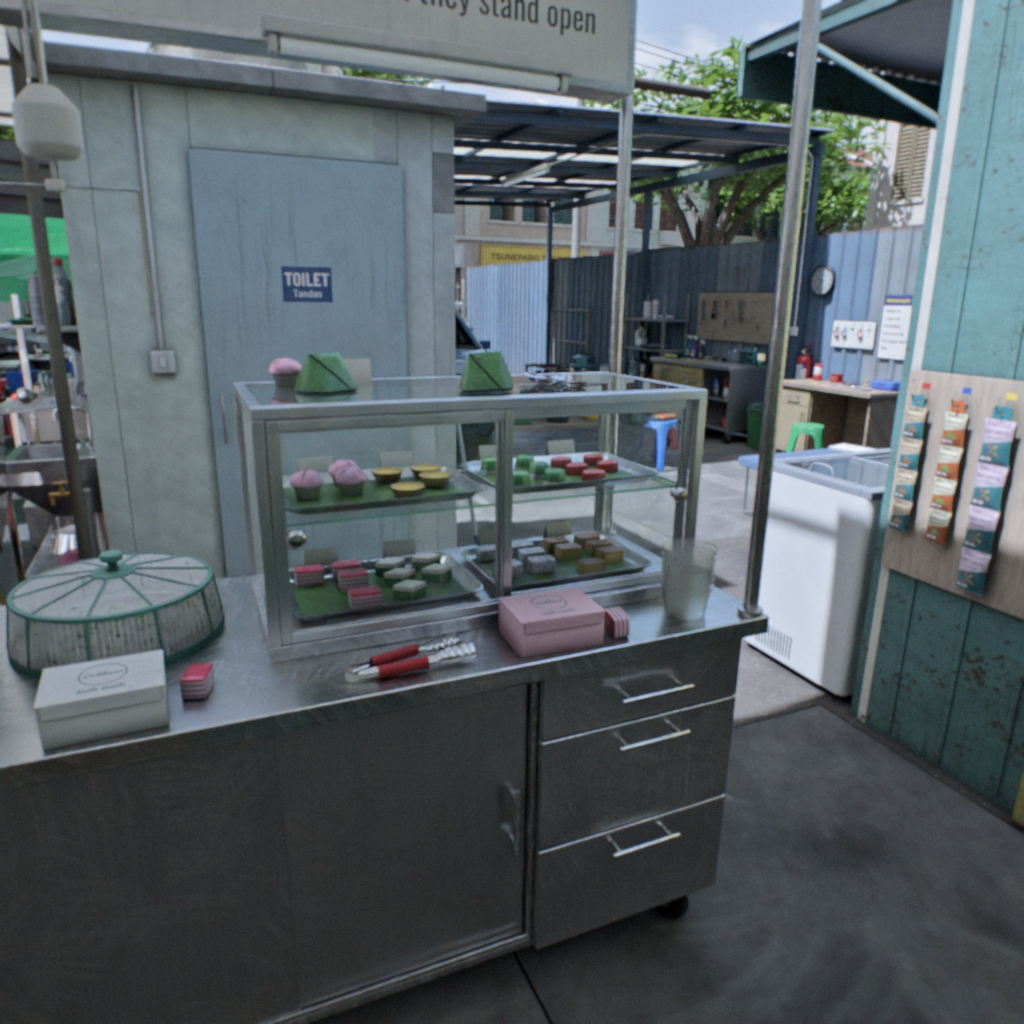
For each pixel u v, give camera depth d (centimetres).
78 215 267.5
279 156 286.5
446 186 318.2
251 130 283.1
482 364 145.2
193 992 130.3
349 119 296.1
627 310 1001.7
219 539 316.8
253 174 284.4
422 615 143.3
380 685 126.5
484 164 825.9
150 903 122.8
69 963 119.7
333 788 133.0
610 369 197.8
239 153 280.7
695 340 910.5
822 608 289.5
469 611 147.3
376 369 322.6
